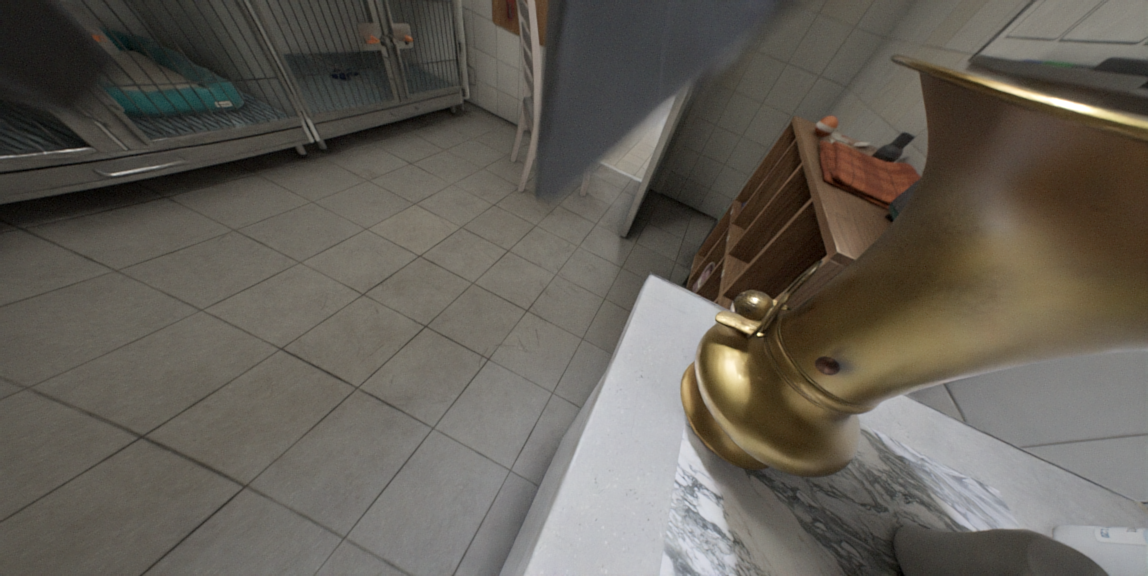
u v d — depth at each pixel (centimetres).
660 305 36.0
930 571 22.8
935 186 12.9
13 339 90.7
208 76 137.6
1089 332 11.2
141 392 88.7
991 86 8.4
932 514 28.1
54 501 74.7
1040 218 10.0
